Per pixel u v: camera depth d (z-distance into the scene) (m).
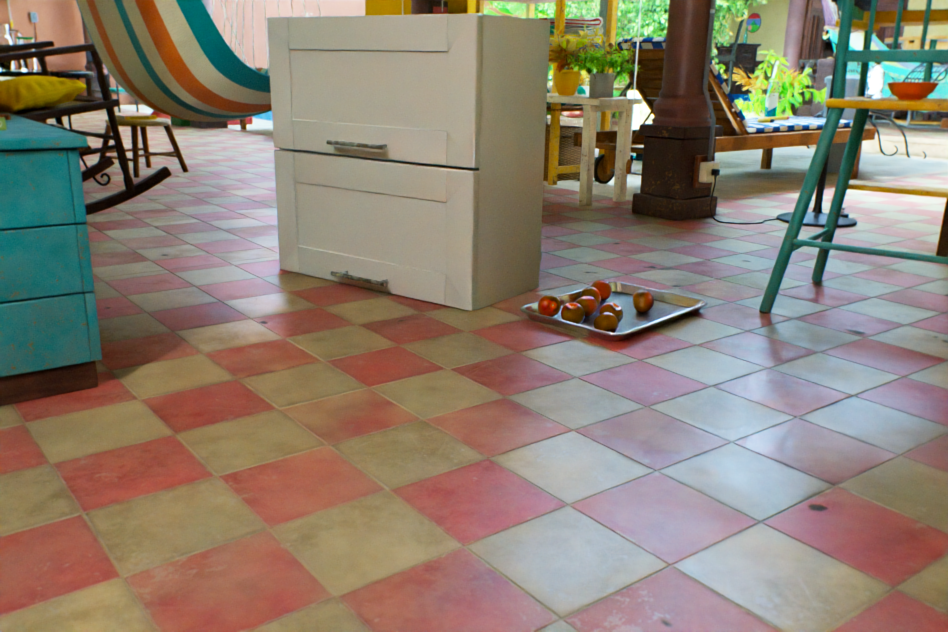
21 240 1.595
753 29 15.041
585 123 4.017
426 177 2.315
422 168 2.316
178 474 1.393
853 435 1.592
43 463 1.425
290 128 2.582
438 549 1.192
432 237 2.356
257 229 3.401
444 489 1.358
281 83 2.562
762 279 2.748
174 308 2.313
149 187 3.708
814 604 1.090
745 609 1.078
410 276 2.426
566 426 1.604
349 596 1.085
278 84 2.571
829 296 2.557
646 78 4.709
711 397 1.758
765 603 1.089
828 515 1.306
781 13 14.597
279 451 1.480
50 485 1.354
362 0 13.248
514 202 2.403
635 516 1.289
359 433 1.556
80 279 1.672
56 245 1.633
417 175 2.332
